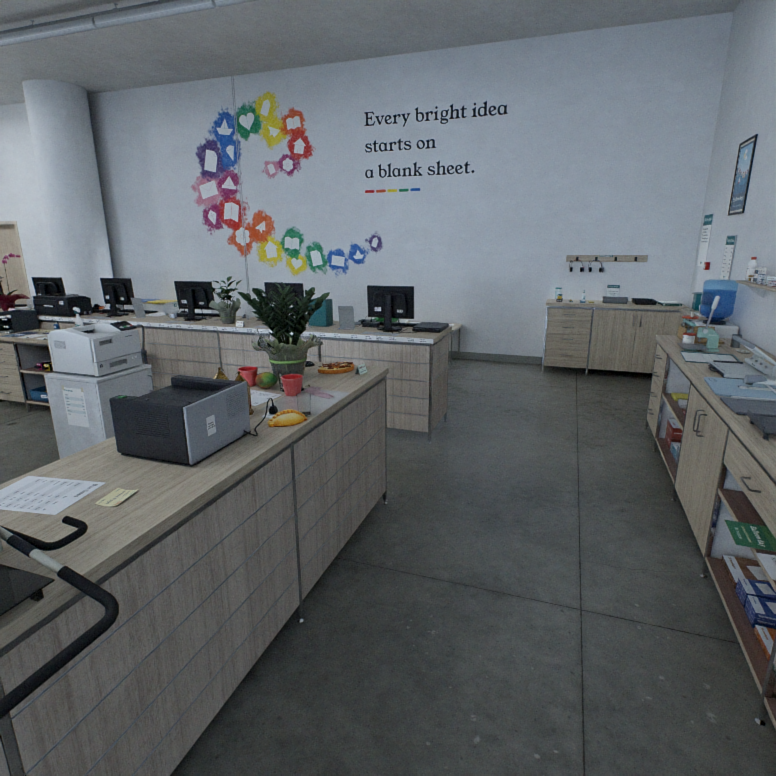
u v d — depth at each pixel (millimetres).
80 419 3843
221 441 1928
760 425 2183
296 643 2262
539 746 1796
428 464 4084
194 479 1704
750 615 2194
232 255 8678
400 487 3702
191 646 1643
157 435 1800
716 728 1860
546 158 6733
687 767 1722
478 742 1811
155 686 1503
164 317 5525
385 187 7529
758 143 4537
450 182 7209
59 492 1616
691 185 6283
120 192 9109
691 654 2194
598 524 3207
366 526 3194
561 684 2047
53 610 1151
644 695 1996
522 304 7306
